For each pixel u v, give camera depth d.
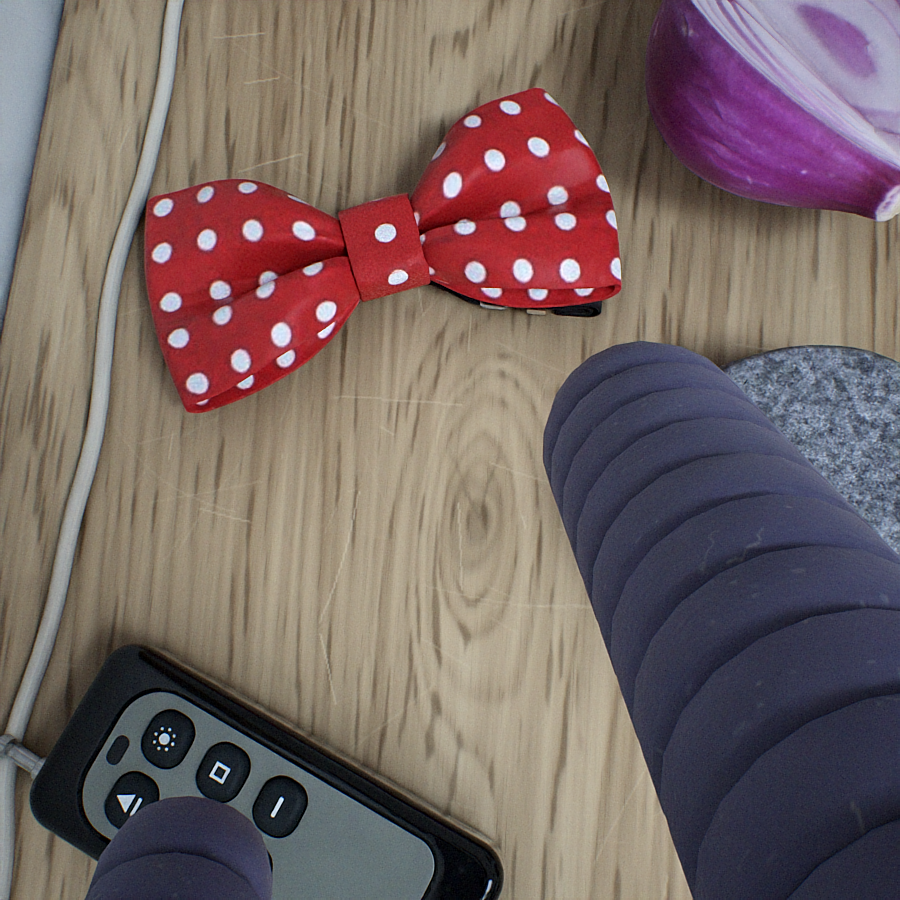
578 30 0.295
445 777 0.247
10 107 0.298
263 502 0.268
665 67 0.237
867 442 0.228
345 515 0.265
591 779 0.244
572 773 0.245
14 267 0.305
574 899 0.238
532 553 0.259
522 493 0.263
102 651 0.261
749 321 0.269
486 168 0.258
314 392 0.274
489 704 0.250
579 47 0.293
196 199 0.268
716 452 0.064
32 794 0.237
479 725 0.249
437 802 0.246
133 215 0.287
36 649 0.258
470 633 0.255
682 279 0.274
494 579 0.258
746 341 0.268
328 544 0.264
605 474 0.069
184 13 0.307
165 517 0.269
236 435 0.273
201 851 0.096
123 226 0.286
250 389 0.264
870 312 0.267
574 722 0.248
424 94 0.294
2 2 0.291
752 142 0.230
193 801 0.102
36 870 0.249
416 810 0.229
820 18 0.239
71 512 0.266
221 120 0.297
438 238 0.258
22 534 0.271
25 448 0.277
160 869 0.093
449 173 0.258
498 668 0.252
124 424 0.276
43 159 0.298
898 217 0.273
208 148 0.295
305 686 0.255
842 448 0.228
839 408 0.230
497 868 0.225
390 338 0.276
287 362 0.265
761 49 0.229
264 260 0.265
